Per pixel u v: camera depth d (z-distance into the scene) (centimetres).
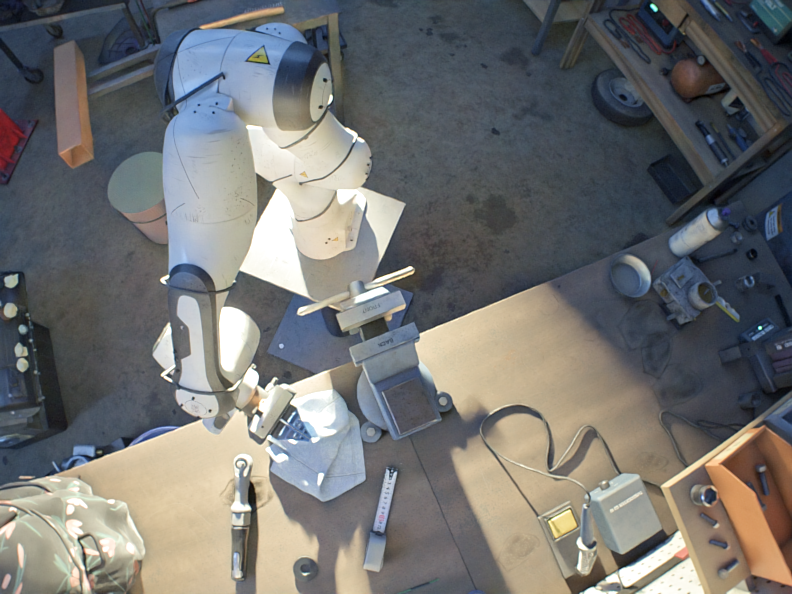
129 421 176.8
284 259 110.7
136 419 177.2
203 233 48.1
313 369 186.6
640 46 201.8
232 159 44.7
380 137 224.9
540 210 216.4
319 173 76.2
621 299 101.7
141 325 189.6
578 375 95.7
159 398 180.5
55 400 171.8
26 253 197.2
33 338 171.4
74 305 190.6
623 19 208.0
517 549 84.2
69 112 109.1
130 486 83.9
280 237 112.5
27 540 56.6
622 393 94.8
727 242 108.6
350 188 80.7
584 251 210.9
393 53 244.2
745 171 181.3
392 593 80.8
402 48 245.8
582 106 239.7
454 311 198.5
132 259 198.8
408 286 201.0
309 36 226.1
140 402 179.5
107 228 203.1
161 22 129.7
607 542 82.4
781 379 90.4
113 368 183.1
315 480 84.2
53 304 190.1
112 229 203.1
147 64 236.8
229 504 84.3
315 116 48.8
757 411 94.7
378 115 229.3
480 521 85.7
